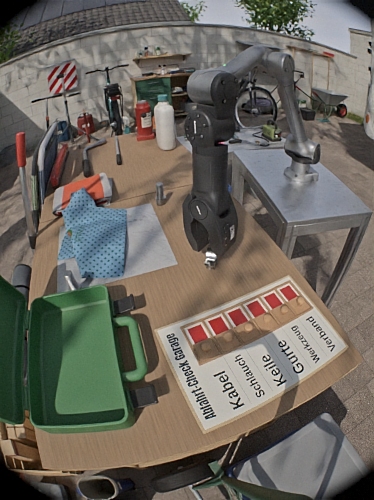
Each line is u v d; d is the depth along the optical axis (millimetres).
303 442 496
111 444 302
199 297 523
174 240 654
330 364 388
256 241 641
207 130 404
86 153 1102
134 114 4182
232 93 381
